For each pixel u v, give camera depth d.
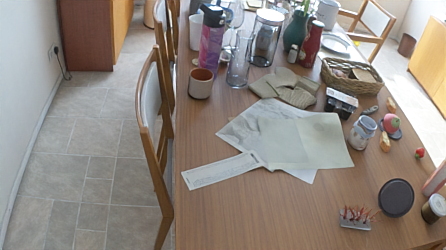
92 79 2.278
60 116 1.954
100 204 1.541
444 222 0.785
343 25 3.729
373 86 1.187
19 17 1.392
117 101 2.131
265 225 0.745
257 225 0.743
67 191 1.558
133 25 2.980
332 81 1.180
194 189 0.798
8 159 1.408
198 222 0.730
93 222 1.457
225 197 0.792
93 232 1.417
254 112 1.040
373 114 1.142
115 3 2.050
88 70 2.338
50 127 1.869
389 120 1.040
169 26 1.626
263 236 0.722
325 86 1.228
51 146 1.760
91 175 1.662
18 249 1.248
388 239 0.736
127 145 1.859
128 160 1.779
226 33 1.437
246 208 0.775
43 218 1.410
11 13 1.290
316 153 0.938
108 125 1.956
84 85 2.215
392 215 0.783
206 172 0.842
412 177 0.918
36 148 1.727
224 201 0.783
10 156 1.433
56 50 1.996
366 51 3.333
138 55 2.582
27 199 1.467
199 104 1.040
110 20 2.060
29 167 1.618
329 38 1.554
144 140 0.772
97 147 1.813
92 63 2.297
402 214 0.766
